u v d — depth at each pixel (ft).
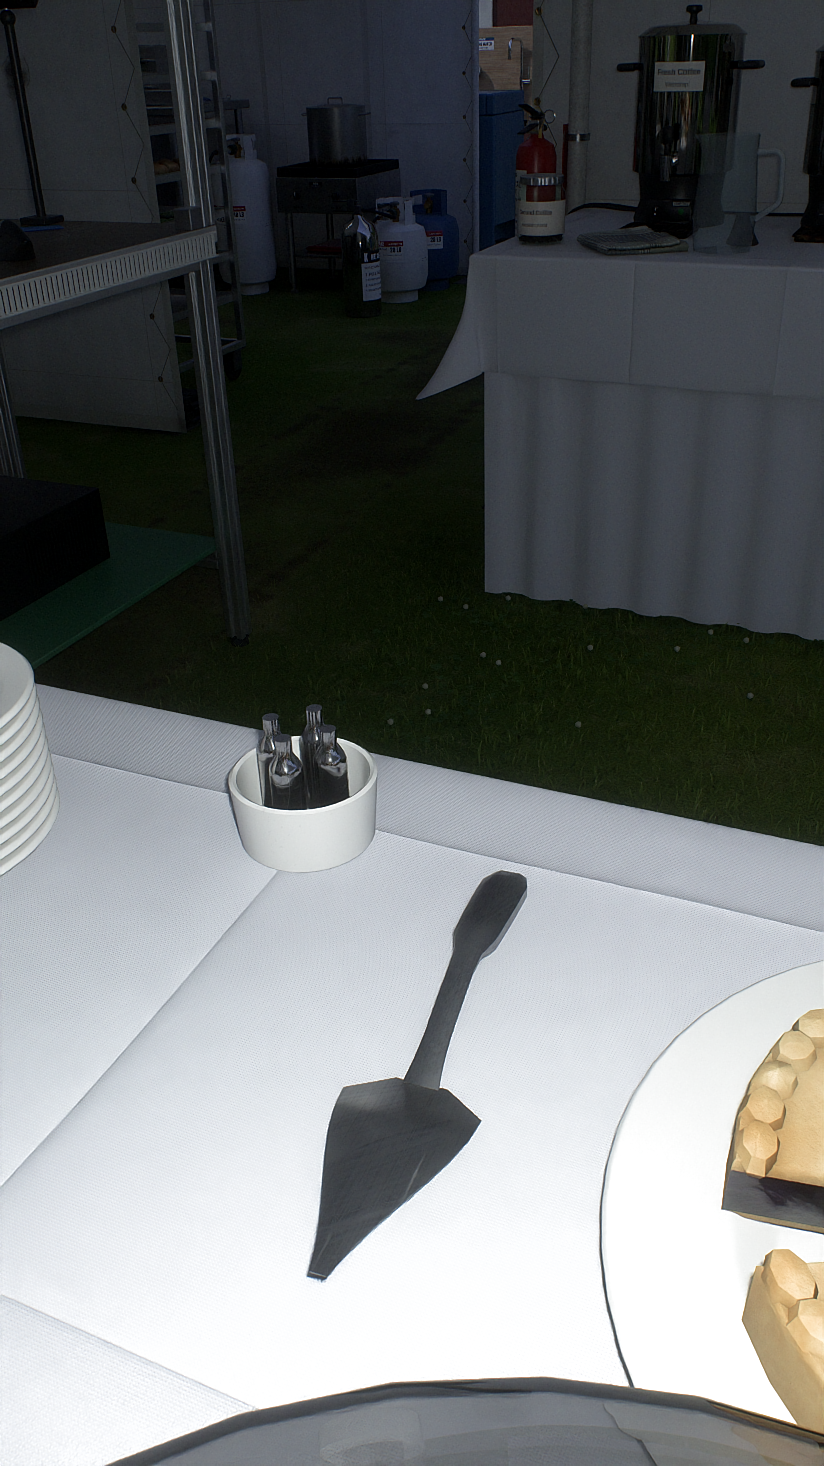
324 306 19.621
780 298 7.281
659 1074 1.551
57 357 13.303
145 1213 1.464
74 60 11.542
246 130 21.752
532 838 2.128
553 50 9.797
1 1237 1.440
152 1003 1.787
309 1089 1.631
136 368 12.952
